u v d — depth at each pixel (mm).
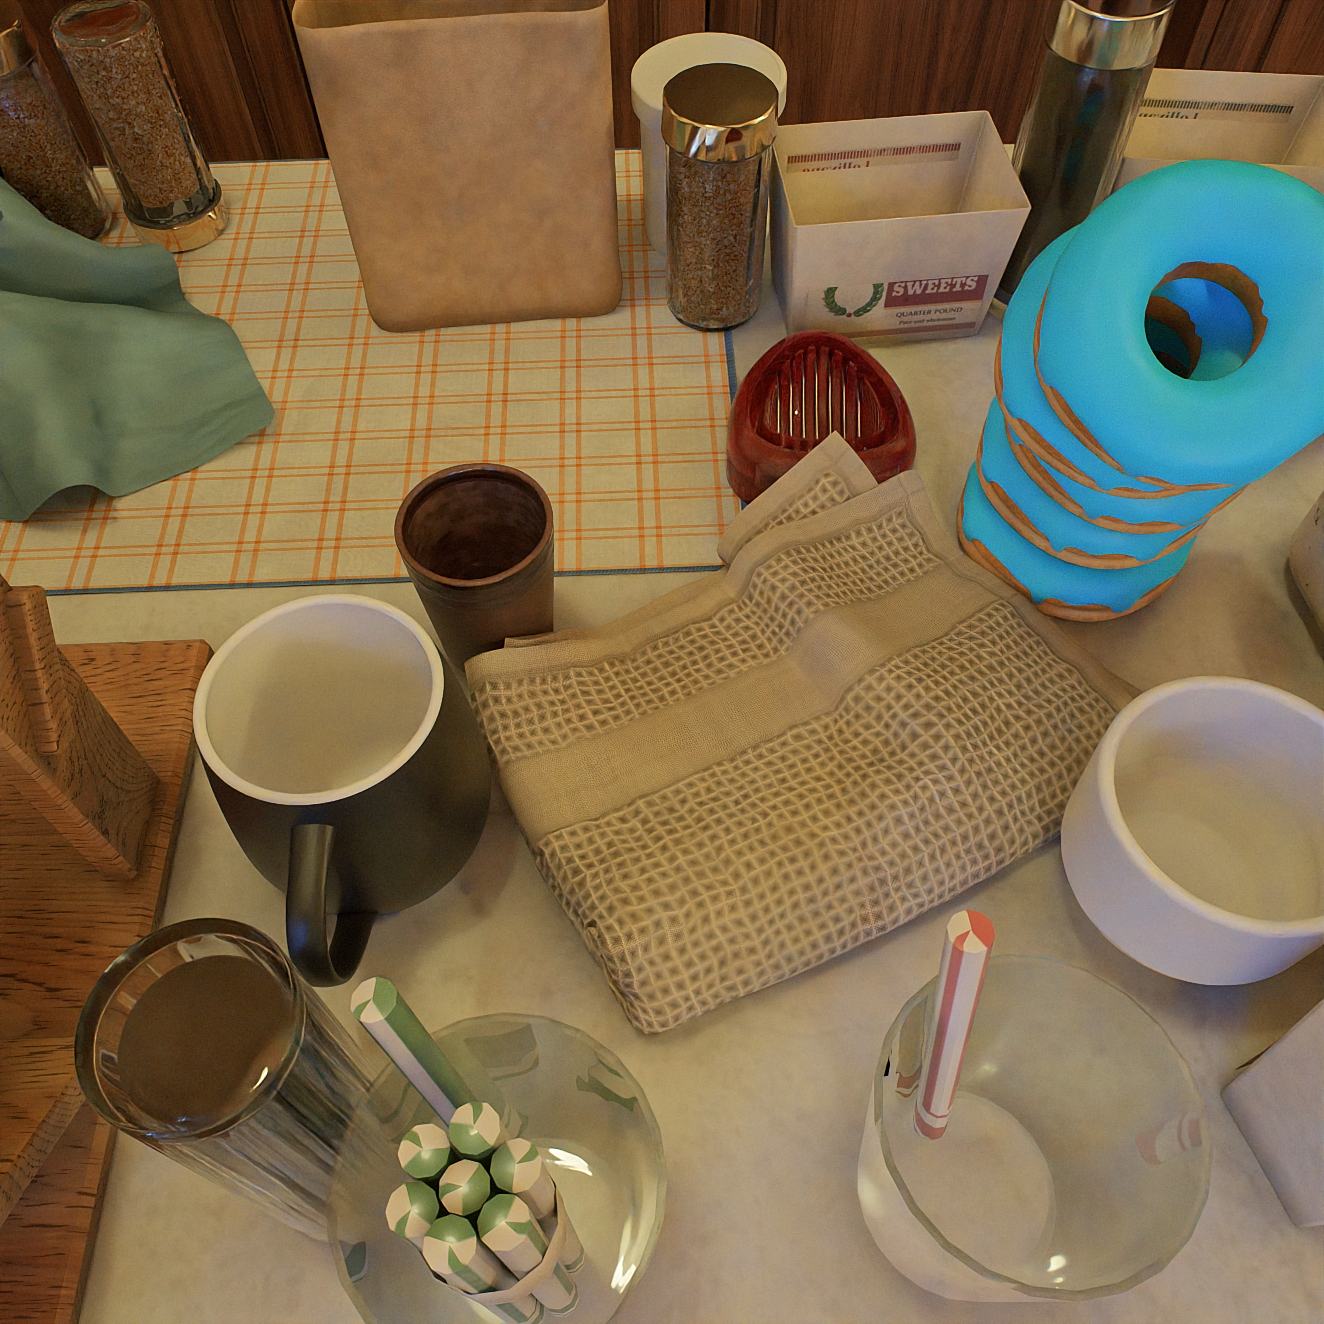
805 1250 358
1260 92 573
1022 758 420
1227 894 411
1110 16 457
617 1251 359
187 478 533
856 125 551
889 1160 372
